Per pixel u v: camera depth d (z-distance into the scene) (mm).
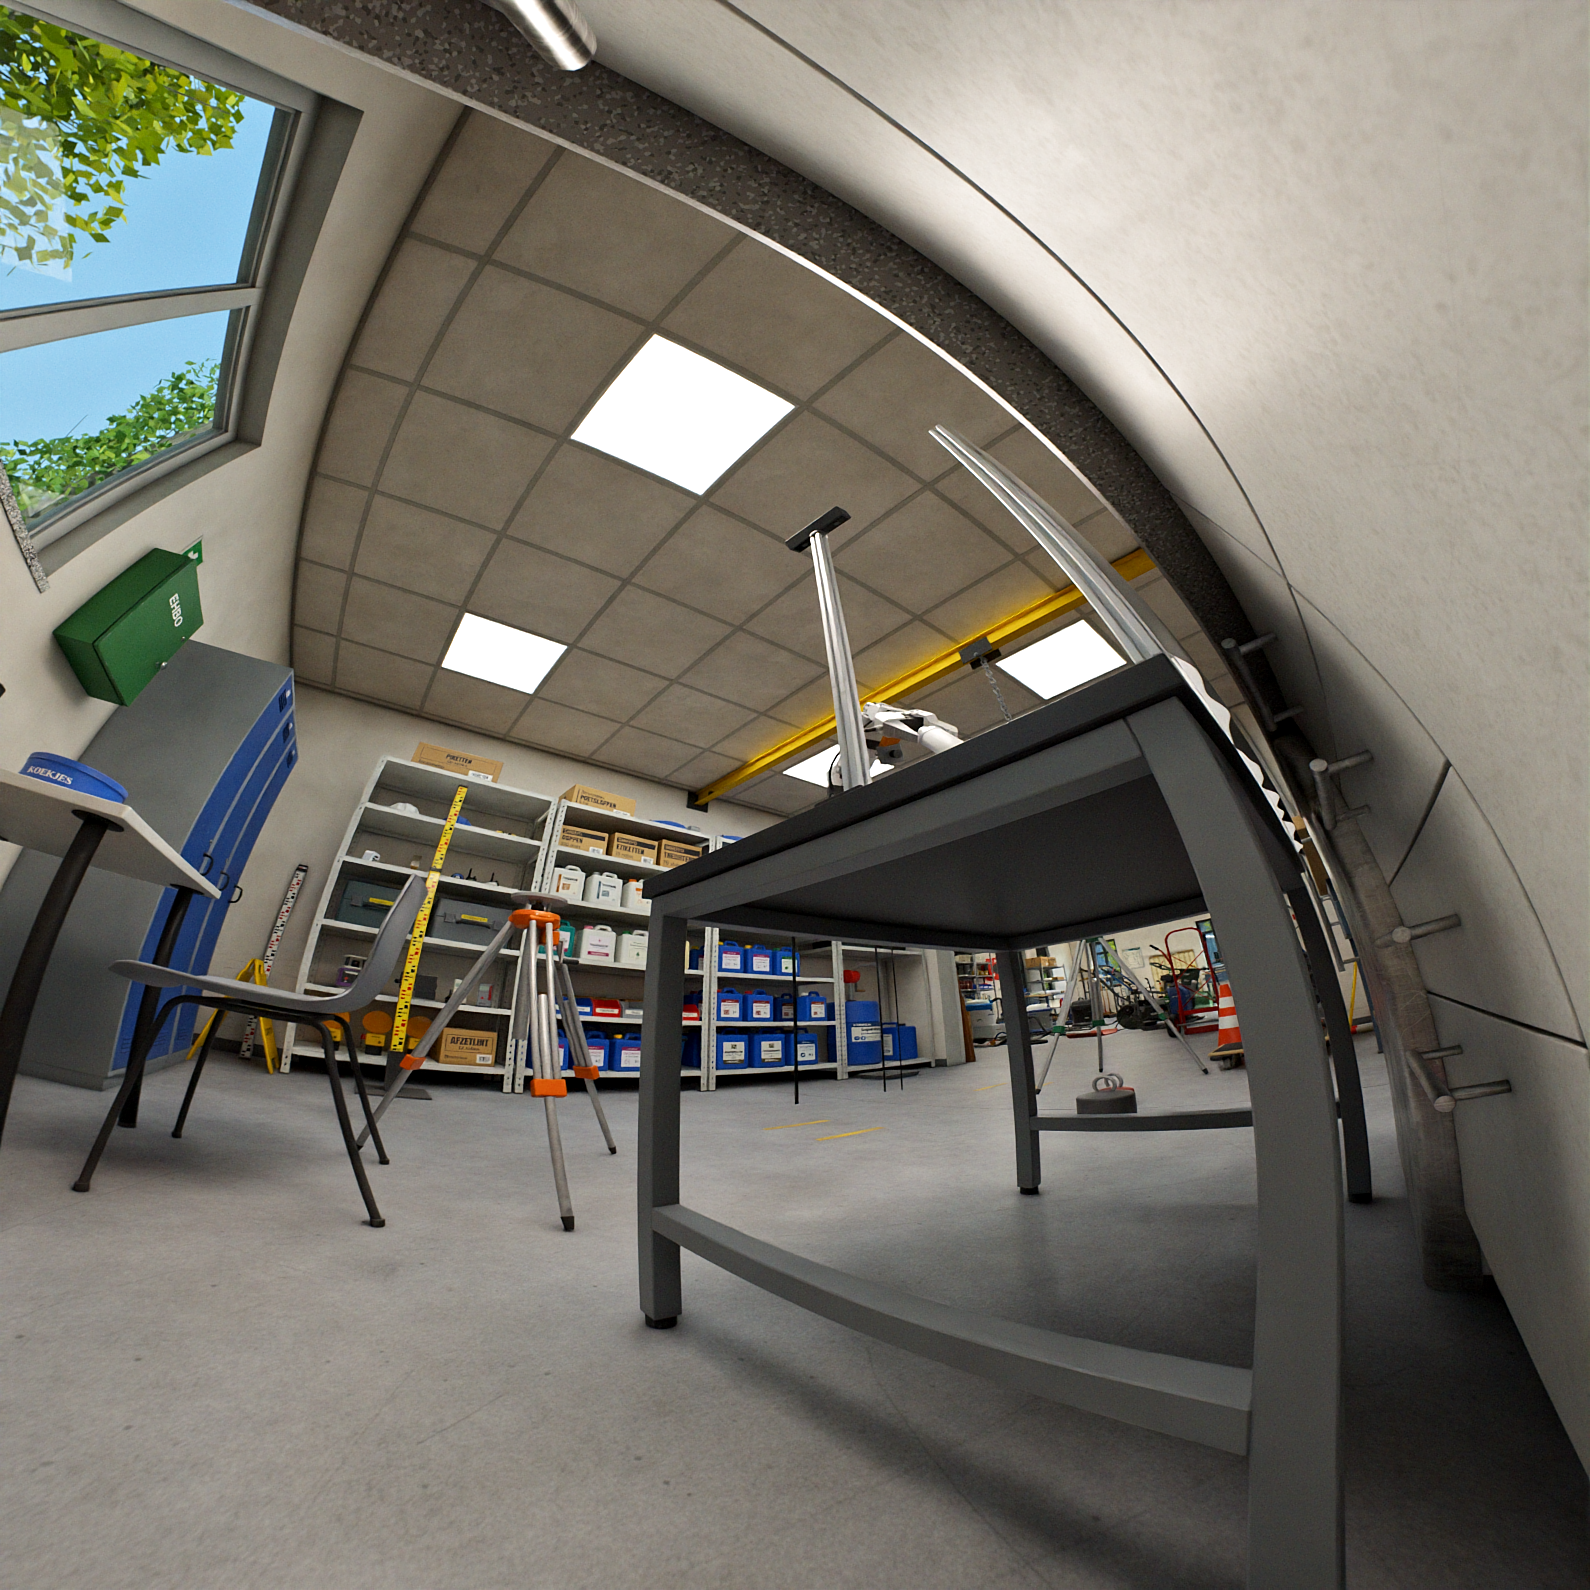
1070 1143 1122
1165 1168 772
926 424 1503
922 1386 235
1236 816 232
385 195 480
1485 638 71
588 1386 229
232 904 2072
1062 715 330
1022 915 876
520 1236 586
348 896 2197
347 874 2537
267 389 864
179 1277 222
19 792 403
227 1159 592
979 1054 4704
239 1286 249
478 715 3257
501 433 1477
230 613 1583
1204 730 313
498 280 885
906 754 3805
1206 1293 296
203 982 588
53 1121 433
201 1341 150
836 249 145
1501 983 128
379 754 2961
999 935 1070
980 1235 611
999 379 216
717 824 4357
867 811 444
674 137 83
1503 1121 121
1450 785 139
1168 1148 902
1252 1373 86
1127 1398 99
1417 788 184
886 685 3024
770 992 3837
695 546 2090
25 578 526
